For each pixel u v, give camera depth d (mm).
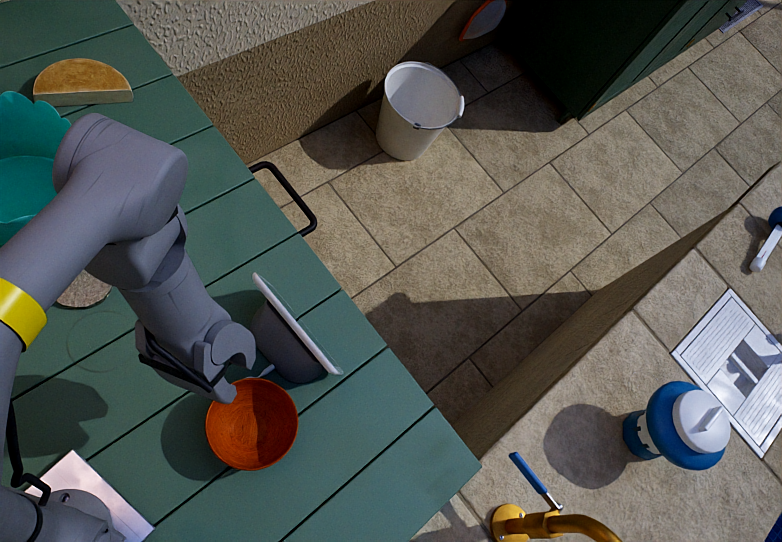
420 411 887
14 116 789
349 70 1954
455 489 858
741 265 1352
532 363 1790
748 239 1393
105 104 926
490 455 995
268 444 791
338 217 2039
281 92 1785
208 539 740
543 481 1005
